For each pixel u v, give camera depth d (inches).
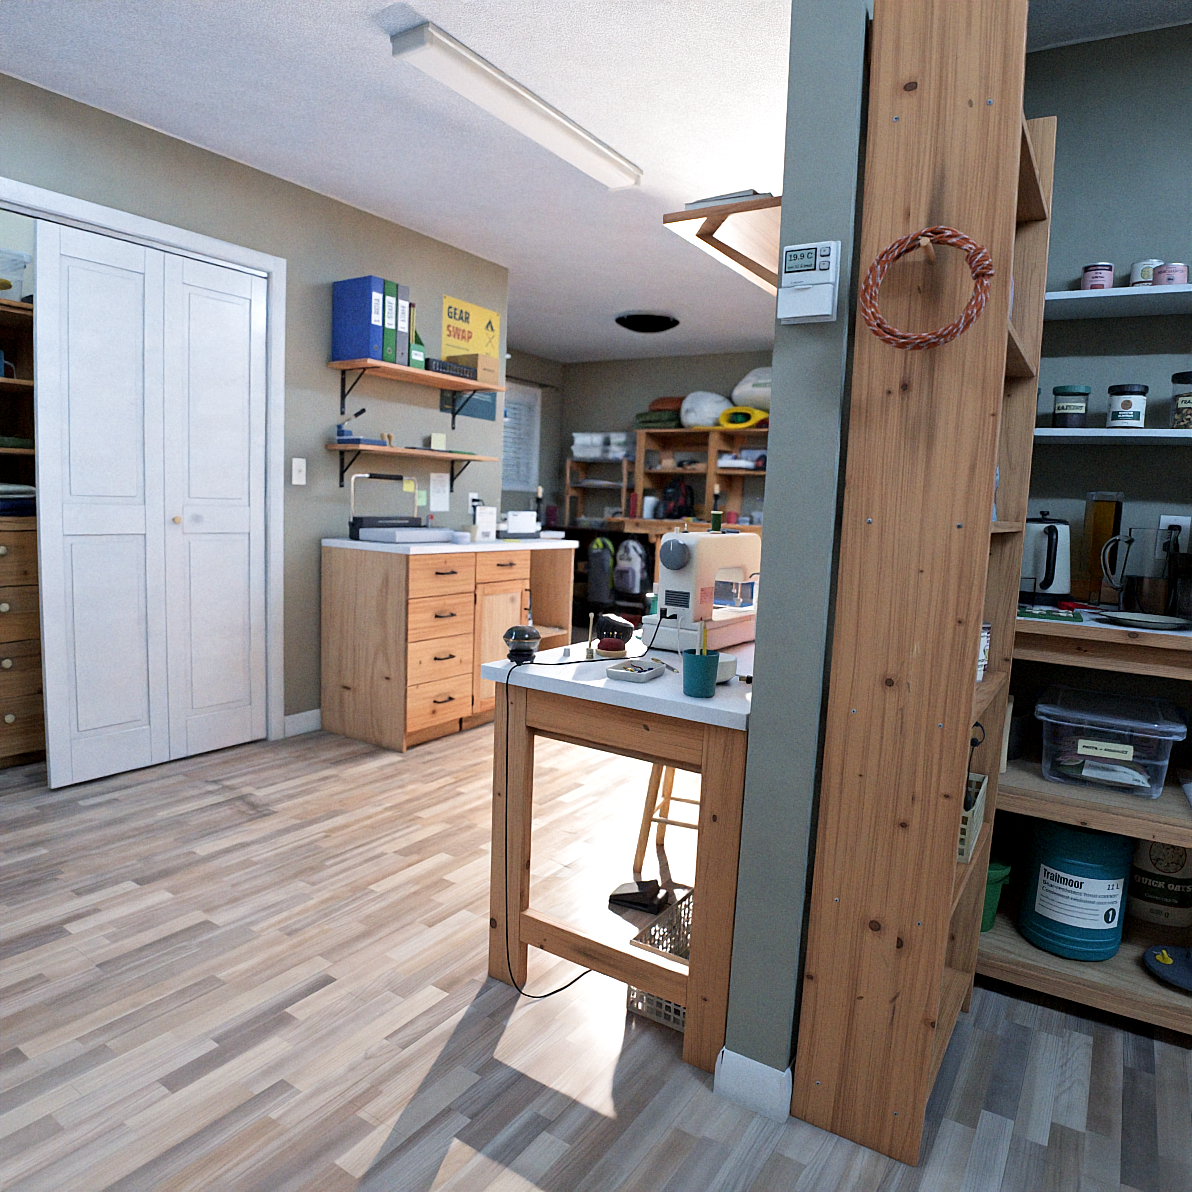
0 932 76.89
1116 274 83.56
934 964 52.36
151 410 120.07
